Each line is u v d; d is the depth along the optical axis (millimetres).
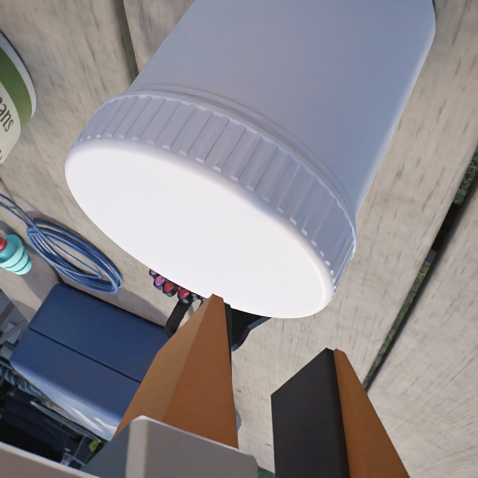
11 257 579
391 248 321
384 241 319
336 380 126
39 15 286
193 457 85
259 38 158
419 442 579
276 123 149
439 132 237
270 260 159
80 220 484
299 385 132
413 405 500
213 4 170
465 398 442
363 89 164
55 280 668
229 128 144
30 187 475
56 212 493
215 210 150
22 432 4635
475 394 428
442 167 253
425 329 379
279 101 152
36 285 725
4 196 504
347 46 163
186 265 187
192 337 111
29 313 885
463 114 223
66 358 614
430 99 225
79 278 588
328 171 153
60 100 345
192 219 160
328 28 162
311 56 158
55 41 299
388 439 118
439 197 270
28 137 403
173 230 170
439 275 323
